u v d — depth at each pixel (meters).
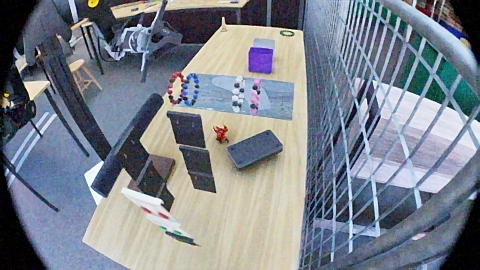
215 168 0.523
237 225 0.421
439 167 0.511
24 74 3.034
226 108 0.676
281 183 0.490
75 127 1.706
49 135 1.633
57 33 0.333
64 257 0.846
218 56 0.926
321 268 0.473
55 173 1.314
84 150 1.407
